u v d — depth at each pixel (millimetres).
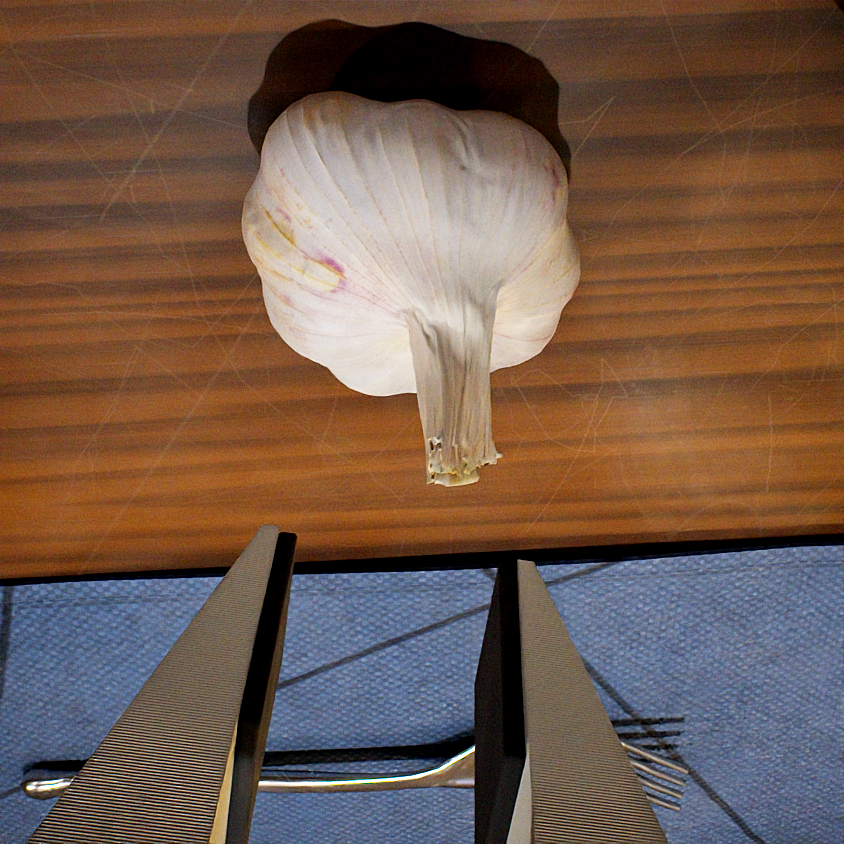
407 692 389
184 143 265
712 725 407
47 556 345
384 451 325
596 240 285
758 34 254
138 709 127
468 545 350
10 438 317
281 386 309
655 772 400
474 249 233
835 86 263
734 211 282
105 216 275
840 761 424
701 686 393
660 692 394
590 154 271
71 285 287
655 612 368
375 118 238
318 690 386
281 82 257
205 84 256
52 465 323
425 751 410
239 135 264
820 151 273
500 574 157
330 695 388
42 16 245
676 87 261
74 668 374
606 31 252
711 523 348
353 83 257
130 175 269
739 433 326
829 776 430
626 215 281
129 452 321
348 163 232
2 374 303
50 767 406
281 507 337
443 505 339
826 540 355
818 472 337
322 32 250
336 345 242
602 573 353
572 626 370
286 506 337
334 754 409
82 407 311
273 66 254
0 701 382
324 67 255
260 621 144
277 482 331
